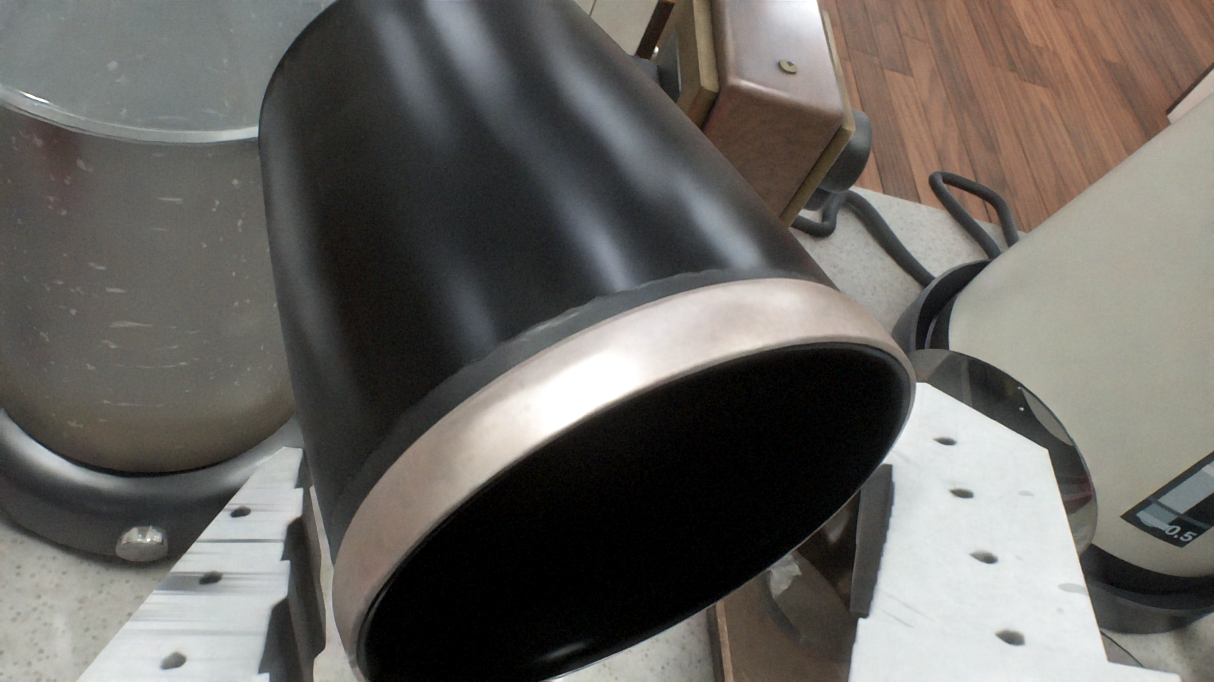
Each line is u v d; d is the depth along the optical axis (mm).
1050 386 374
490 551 102
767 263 72
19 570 290
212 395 260
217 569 84
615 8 1681
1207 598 407
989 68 2491
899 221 531
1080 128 2453
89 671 73
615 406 61
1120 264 352
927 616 73
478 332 66
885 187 2034
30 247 211
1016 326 390
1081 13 2875
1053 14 2809
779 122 384
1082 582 77
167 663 74
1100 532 381
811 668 349
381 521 65
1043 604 75
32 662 277
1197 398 338
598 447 110
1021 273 398
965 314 424
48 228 205
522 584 101
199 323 234
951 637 58
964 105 2339
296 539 92
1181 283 333
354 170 80
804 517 98
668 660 337
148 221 203
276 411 289
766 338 64
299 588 93
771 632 353
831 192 457
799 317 66
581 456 110
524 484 108
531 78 81
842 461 93
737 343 63
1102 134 2471
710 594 101
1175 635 417
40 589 288
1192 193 331
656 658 336
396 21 89
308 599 95
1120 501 369
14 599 285
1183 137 345
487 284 68
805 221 491
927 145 2182
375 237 75
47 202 199
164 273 217
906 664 56
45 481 276
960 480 92
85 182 194
